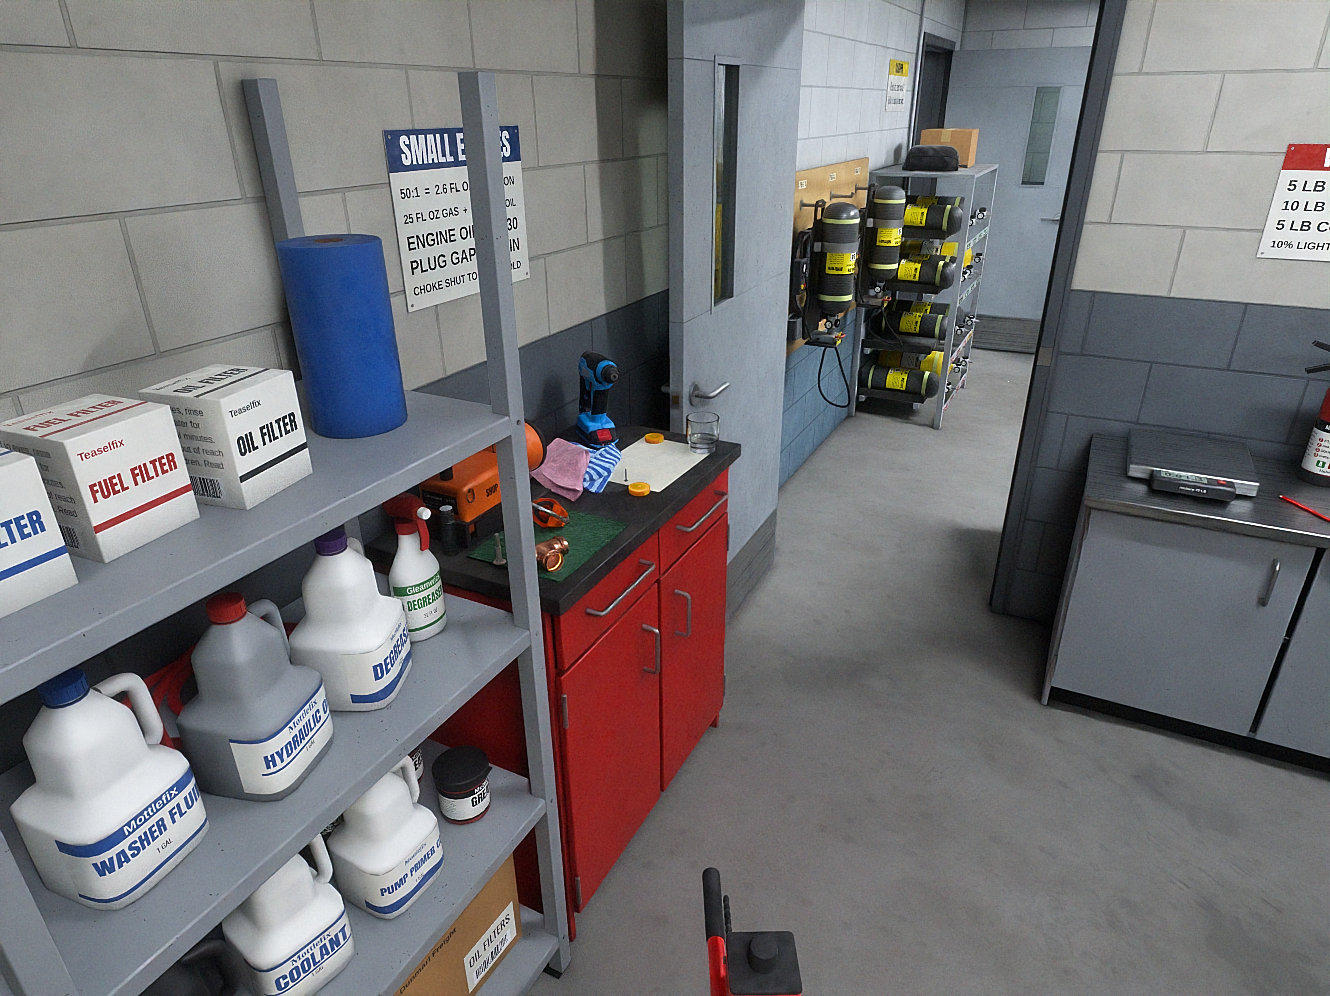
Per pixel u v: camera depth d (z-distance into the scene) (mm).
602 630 1720
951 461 4506
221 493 998
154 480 920
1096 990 1814
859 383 5252
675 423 2398
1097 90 2396
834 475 4349
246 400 975
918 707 2671
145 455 905
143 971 899
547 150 2001
